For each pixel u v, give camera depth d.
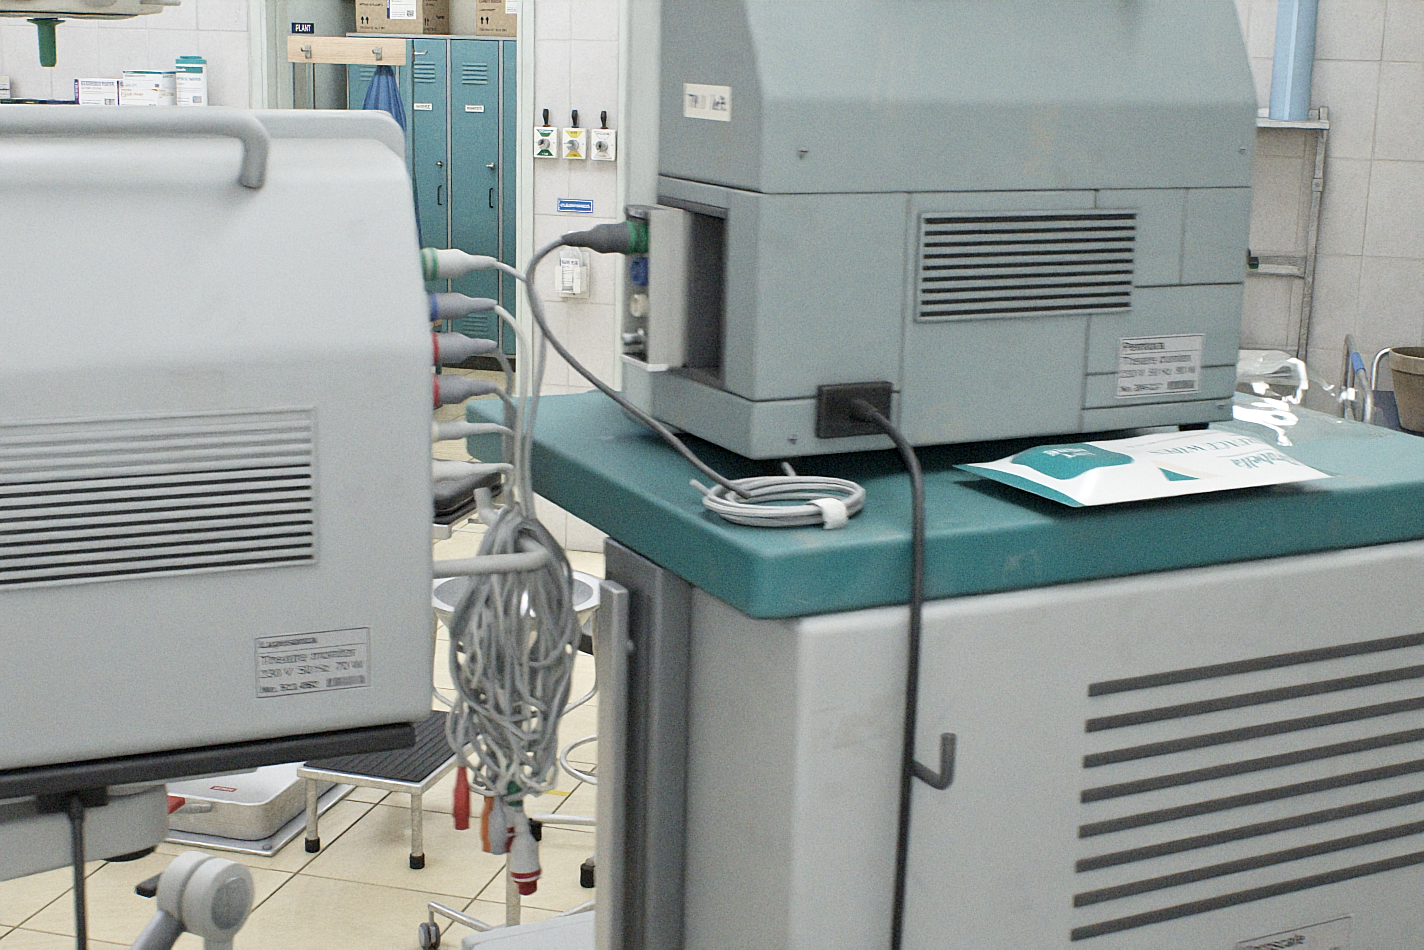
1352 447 1.335
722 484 1.114
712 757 1.148
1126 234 1.244
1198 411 1.305
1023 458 1.167
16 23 7.212
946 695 1.088
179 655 1.140
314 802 4.394
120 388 1.091
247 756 1.176
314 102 10.540
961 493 1.169
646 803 1.179
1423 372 5.320
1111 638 1.133
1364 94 6.037
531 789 1.318
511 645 1.308
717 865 1.153
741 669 1.105
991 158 1.189
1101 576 1.135
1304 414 1.452
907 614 1.067
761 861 1.101
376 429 1.157
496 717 1.302
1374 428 1.404
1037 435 1.249
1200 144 1.259
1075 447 1.178
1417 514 1.241
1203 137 1.259
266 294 1.129
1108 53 1.229
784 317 1.146
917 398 1.201
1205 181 1.267
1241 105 1.268
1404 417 5.426
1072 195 1.222
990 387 1.224
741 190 1.145
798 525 1.076
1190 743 1.177
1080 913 1.167
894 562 1.065
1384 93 6.021
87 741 1.130
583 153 6.714
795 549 1.036
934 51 1.170
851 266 1.160
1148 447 1.184
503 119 10.414
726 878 1.144
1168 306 1.275
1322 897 1.259
